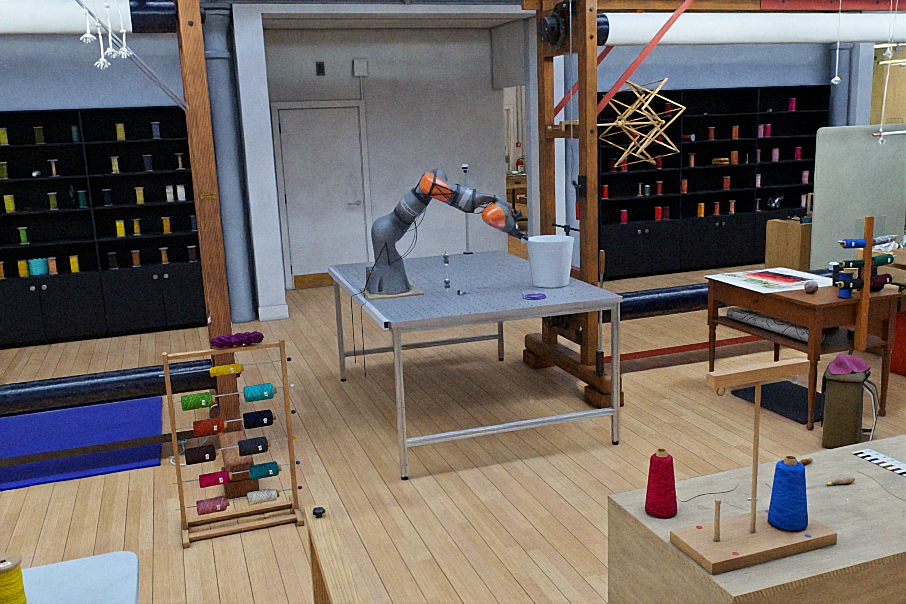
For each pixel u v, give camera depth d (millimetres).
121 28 4261
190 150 4720
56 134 7541
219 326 4433
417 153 9798
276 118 9179
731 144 9942
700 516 2183
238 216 7906
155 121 7795
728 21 5646
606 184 9487
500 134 10097
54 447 5025
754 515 2019
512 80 9390
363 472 4492
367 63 9412
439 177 4562
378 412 5414
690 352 6465
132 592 2045
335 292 5953
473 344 6954
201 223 4306
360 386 5965
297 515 3961
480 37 9790
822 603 1913
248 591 3383
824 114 9959
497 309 4365
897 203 7423
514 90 18298
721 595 1861
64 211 7366
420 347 6227
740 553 1937
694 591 1963
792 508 2014
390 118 9615
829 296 4801
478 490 4216
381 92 9525
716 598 1881
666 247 9474
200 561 3634
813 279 5273
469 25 9484
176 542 3811
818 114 10049
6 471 4693
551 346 5986
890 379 5642
